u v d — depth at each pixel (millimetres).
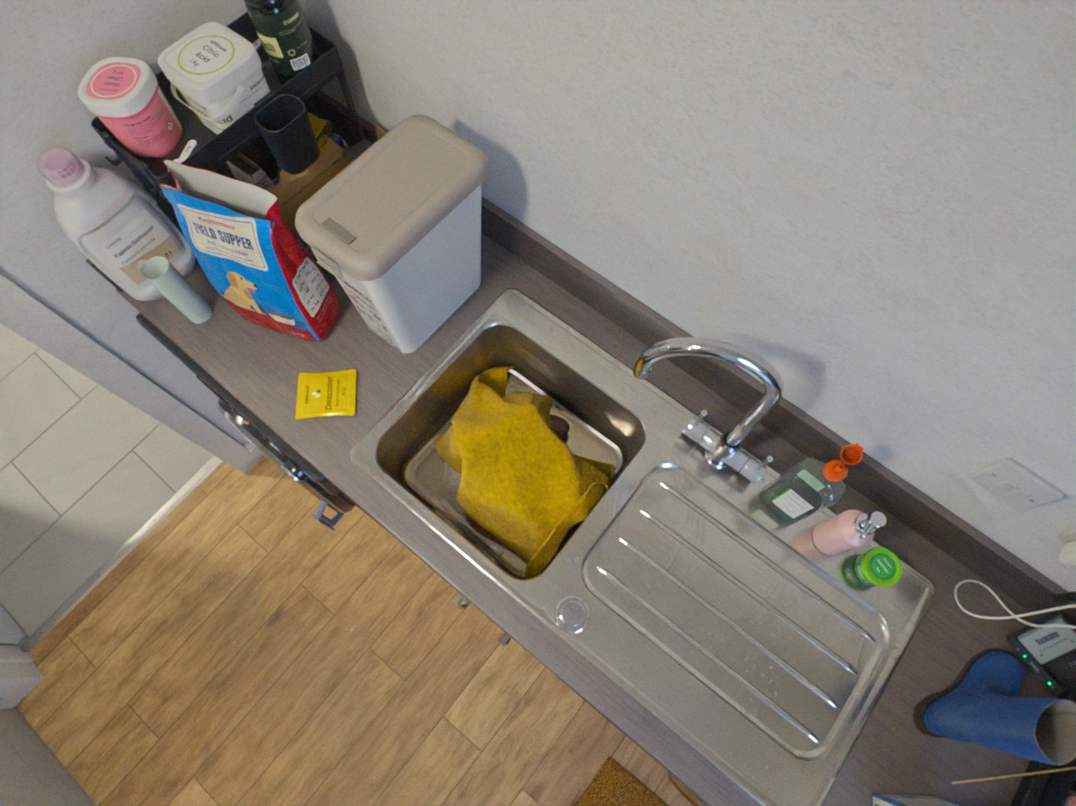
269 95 1018
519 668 1832
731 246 876
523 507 1125
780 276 857
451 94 1036
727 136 735
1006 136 534
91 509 1991
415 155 950
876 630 1030
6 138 935
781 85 640
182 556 1940
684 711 973
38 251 1081
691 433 1097
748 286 917
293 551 1951
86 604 1879
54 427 2096
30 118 945
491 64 912
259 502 2009
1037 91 493
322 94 1329
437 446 1289
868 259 736
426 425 1277
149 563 1930
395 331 1099
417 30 963
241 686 1801
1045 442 764
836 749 954
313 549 1955
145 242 1127
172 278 1097
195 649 1837
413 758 1738
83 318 1235
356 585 1915
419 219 903
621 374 1193
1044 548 916
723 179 791
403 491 1101
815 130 654
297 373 1188
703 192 831
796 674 999
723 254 899
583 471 1186
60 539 1953
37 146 978
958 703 899
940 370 792
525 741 1759
